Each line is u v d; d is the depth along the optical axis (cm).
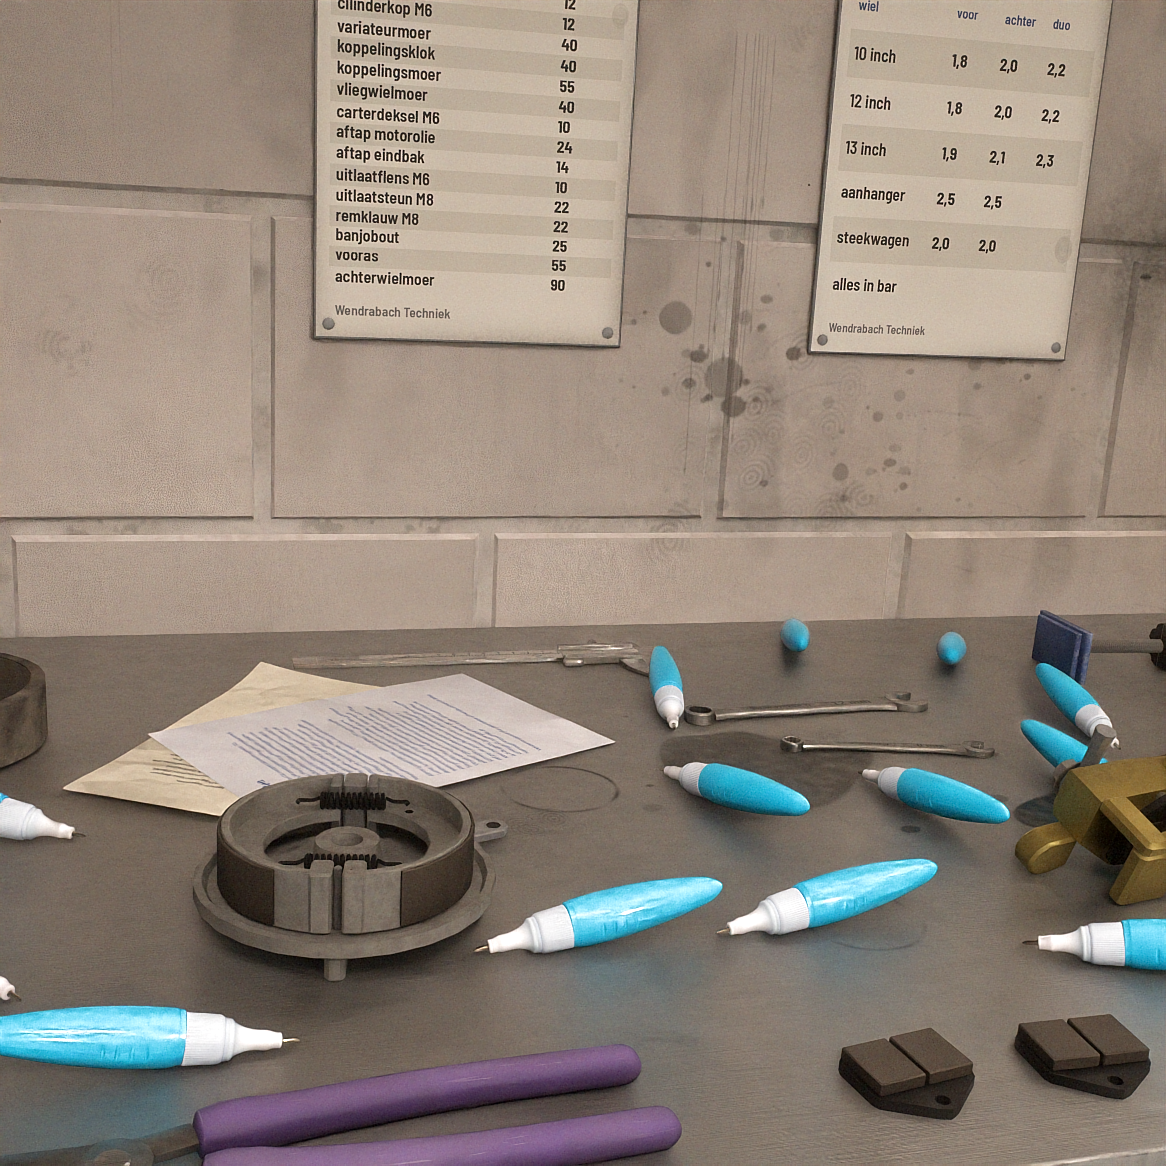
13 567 93.6
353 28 89.7
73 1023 46.6
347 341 95.0
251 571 97.2
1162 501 114.1
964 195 102.7
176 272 91.1
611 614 104.7
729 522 105.7
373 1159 42.3
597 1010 53.4
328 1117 44.8
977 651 102.6
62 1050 46.3
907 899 63.7
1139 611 116.2
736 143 98.2
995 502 110.3
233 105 89.5
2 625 94.5
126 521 94.8
